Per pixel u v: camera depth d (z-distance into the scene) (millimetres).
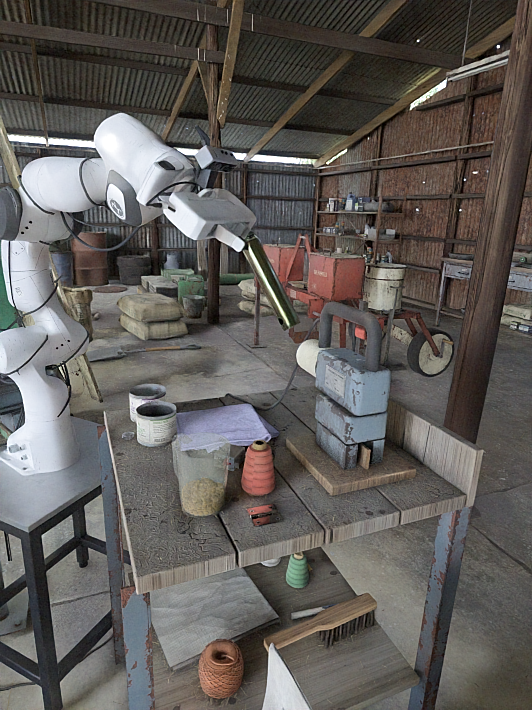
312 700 972
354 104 7441
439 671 1031
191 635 1088
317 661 1057
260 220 9712
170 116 7251
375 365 845
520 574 1781
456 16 5372
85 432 1479
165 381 3664
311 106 7393
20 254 1118
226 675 950
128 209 809
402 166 7448
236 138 8473
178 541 718
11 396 2483
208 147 692
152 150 740
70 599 1604
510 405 3416
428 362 3819
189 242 9299
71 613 1544
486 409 3329
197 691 982
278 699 651
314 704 964
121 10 4944
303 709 576
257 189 9505
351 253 8469
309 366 1013
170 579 666
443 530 935
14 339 1129
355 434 879
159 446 1003
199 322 5646
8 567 1731
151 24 5190
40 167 957
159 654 1061
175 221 682
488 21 5499
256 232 9748
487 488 2346
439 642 1000
